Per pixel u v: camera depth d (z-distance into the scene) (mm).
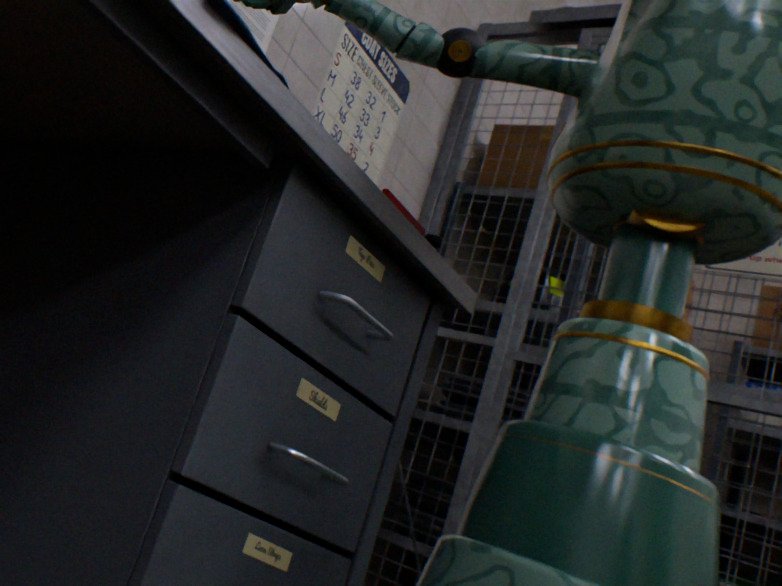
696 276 4121
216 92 947
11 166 1440
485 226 3034
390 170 2618
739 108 1038
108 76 1057
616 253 1152
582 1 3566
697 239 1125
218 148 1128
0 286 1309
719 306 4002
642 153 1083
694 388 1030
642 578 922
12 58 1128
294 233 1053
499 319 2662
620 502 956
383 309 1211
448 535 1073
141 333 1075
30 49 1077
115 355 1087
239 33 901
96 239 1213
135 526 949
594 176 1134
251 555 1041
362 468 1205
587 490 973
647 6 1130
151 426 998
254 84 922
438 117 2797
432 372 2901
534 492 1005
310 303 1087
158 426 992
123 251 1165
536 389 1124
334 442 1150
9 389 1188
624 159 1098
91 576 957
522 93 3228
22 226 1342
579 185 1160
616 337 1061
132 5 852
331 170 1037
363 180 1084
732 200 1048
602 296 1144
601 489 968
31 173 1393
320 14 2308
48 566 1003
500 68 1540
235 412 999
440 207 2736
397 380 1254
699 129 1051
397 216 1148
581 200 1171
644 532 940
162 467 962
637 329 1056
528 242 2411
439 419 2576
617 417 1017
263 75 931
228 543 1009
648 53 1095
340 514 1174
